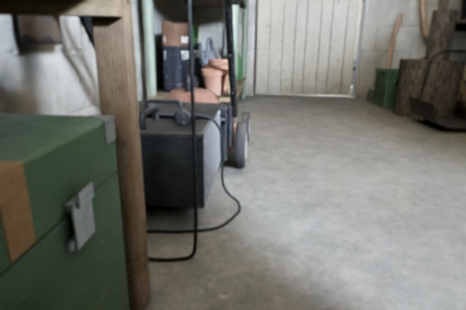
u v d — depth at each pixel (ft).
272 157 4.717
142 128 2.739
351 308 2.022
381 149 5.182
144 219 1.906
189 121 3.074
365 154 4.927
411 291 2.173
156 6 6.788
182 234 2.772
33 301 1.008
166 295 2.098
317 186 3.772
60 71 3.637
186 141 2.688
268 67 10.356
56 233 1.117
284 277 2.282
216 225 2.920
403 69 7.566
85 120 1.452
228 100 5.809
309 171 4.218
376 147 5.281
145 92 6.325
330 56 10.161
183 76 6.245
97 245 1.419
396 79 8.529
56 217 1.114
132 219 1.812
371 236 2.796
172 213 3.111
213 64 6.830
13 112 2.964
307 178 3.994
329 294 2.133
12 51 2.931
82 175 1.276
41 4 1.470
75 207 1.168
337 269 2.374
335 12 9.823
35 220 1.006
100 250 1.449
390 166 4.450
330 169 4.300
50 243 1.085
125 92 1.627
